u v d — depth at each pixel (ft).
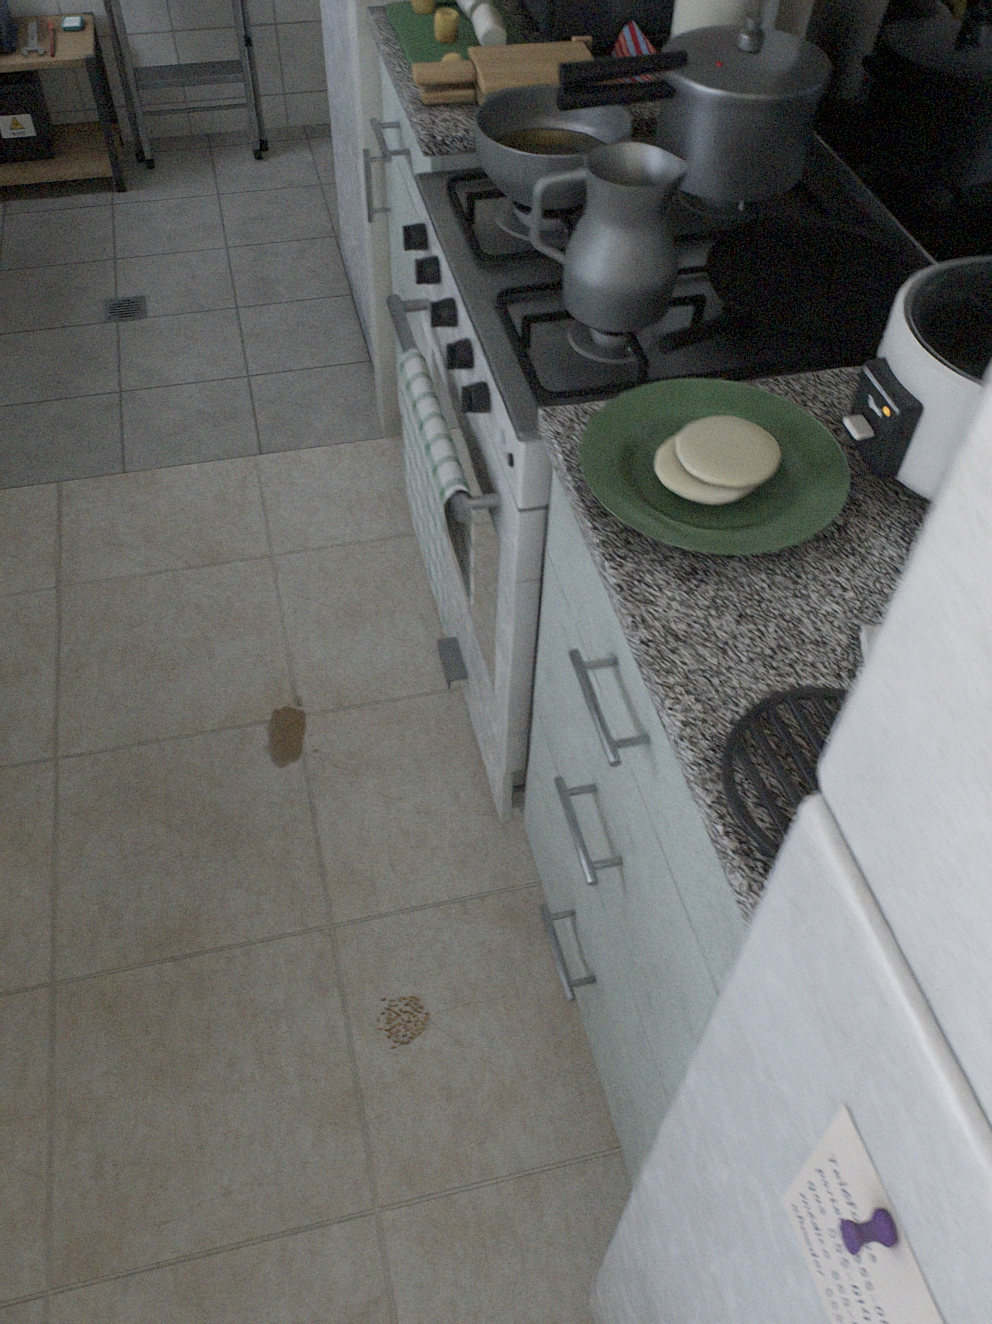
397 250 6.743
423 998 5.483
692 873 3.138
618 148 3.879
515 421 3.947
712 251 4.383
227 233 10.106
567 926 5.063
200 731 6.502
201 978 5.526
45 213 10.269
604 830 4.069
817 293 4.238
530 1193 4.915
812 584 3.260
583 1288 4.679
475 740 6.501
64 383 8.620
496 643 5.117
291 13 10.704
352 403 8.532
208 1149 5.007
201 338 9.043
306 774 6.323
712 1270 2.533
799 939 1.722
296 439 8.240
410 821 6.136
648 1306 3.290
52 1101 5.128
